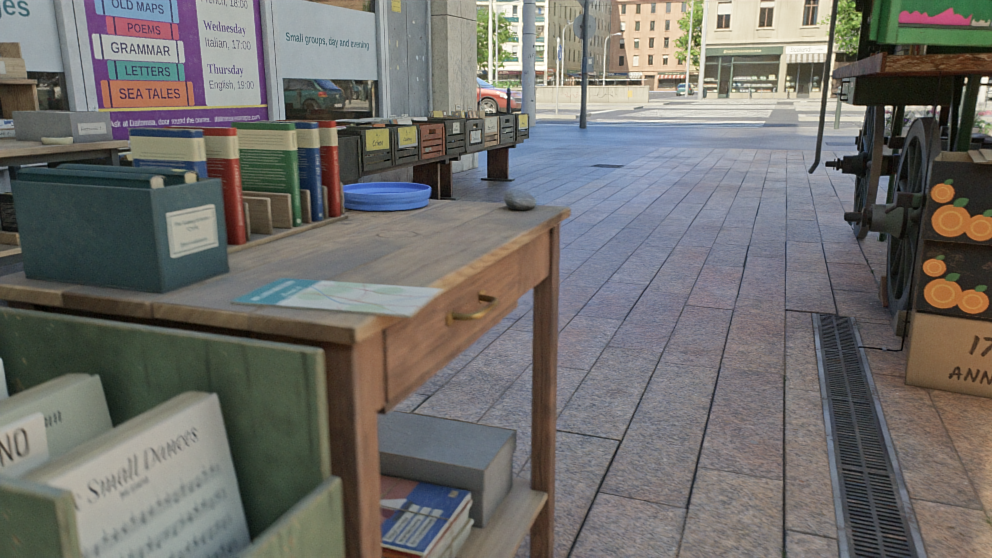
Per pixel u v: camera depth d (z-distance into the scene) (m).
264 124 1.183
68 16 4.285
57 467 0.607
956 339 2.507
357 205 1.411
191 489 0.719
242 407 0.769
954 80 3.258
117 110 4.695
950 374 2.538
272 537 0.661
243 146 1.206
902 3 2.195
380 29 7.485
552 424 1.533
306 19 6.418
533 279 1.358
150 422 0.687
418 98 8.444
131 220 0.838
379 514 0.846
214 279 0.912
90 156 3.100
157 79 4.967
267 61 5.940
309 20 6.459
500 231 1.215
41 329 0.843
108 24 4.589
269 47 5.918
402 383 0.890
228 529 0.759
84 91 4.413
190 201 0.874
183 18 5.136
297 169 1.197
